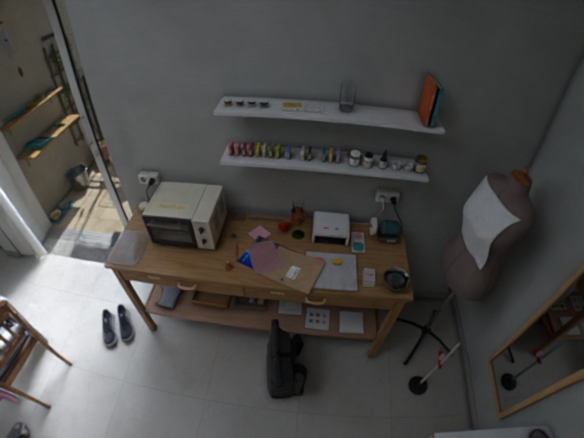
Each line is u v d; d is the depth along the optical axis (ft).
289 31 4.184
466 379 6.575
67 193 11.009
